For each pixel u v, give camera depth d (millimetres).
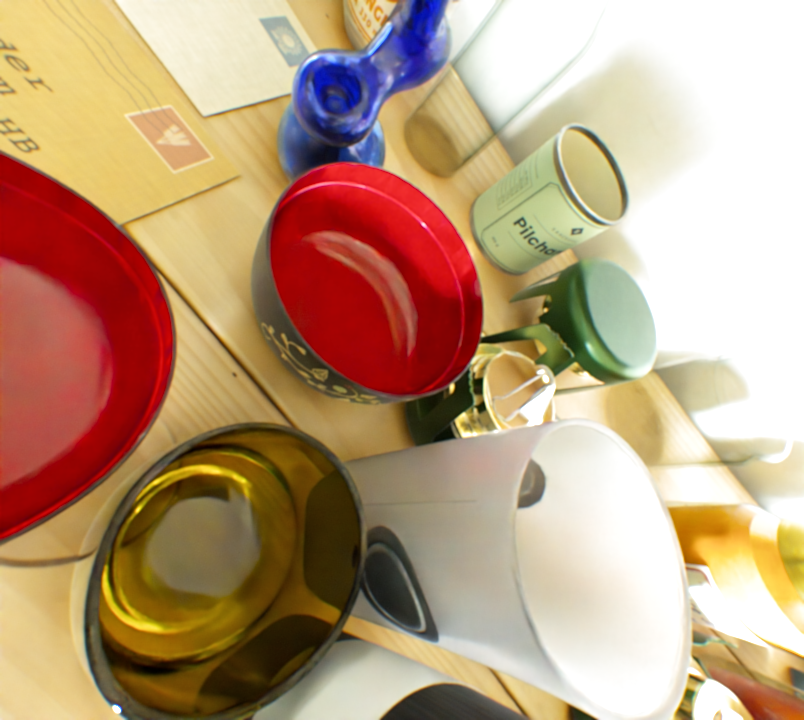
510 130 430
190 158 255
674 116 360
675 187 383
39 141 219
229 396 233
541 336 290
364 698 130
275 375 249
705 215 382
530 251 351
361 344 257
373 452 268
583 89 381
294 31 321
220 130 272
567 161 363
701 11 332
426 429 264
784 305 391
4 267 177
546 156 316
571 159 361
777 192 356
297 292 243
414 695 126
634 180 395
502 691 274
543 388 277
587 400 395
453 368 235
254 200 271
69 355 181
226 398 232
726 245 386
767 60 329
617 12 350
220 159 264
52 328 181
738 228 376
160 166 244
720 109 347
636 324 338
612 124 383
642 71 357
